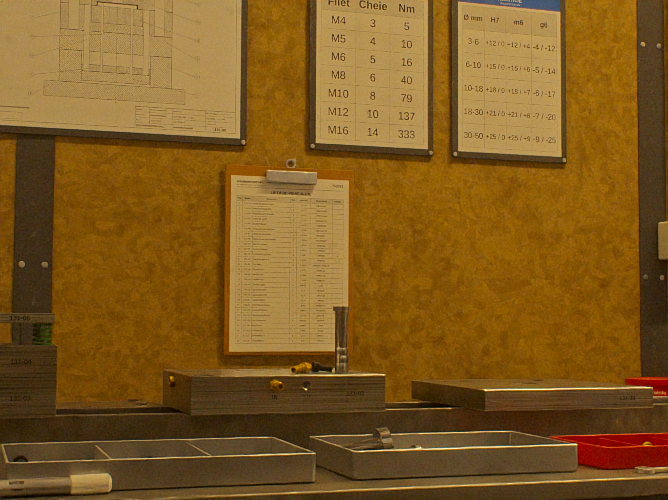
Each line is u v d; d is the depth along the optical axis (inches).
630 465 49.40
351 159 78.40
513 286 81.67
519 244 82.02
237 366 75.04
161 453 49.27
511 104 82.21
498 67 82.06
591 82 84.68
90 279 72.40
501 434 54.14
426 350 79.29
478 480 45.58
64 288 71.87
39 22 72.12
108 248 72.87
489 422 58.67
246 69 76.20
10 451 47.33
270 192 76.07
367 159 78.76
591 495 46.07
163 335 73.64
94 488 41.20
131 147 73.72
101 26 73.33
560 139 83.29
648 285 85.08
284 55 77.34
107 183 73.10
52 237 71.75
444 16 81.25
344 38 78.49
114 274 72.89
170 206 74.28
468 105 81.14
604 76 85.06
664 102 86.48
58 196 72.09
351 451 45.54
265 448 50.72
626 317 84.42
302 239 76.58
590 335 83.39
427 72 80.29
